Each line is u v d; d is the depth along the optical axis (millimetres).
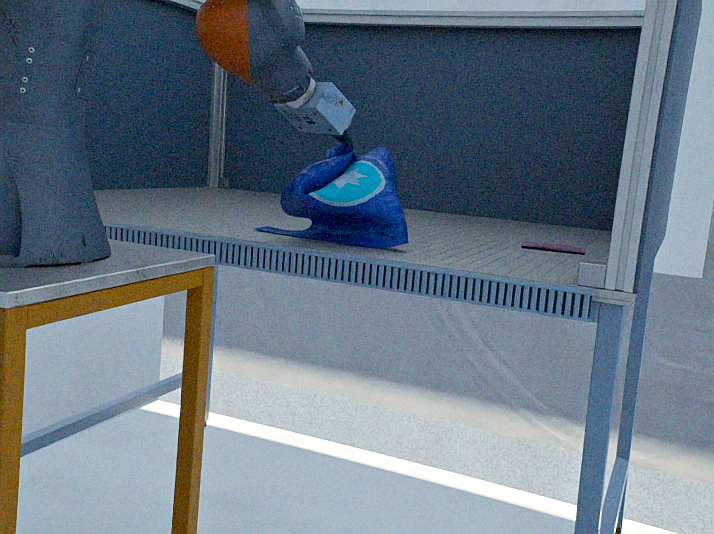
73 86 958
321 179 1500
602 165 2222
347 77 2481
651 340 2291
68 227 952
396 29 2405
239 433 2752
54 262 931
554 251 1646
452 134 2373
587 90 2218
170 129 2452
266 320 2799
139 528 2079
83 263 964
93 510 2158
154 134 2384
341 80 2489
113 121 2215
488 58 2310
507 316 2449
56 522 2088
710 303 2222
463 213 2385
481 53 2316
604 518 1856
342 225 1521
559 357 2399
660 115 1157
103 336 2697
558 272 1349
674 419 2290
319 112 1410
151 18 2312
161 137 2416
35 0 905
